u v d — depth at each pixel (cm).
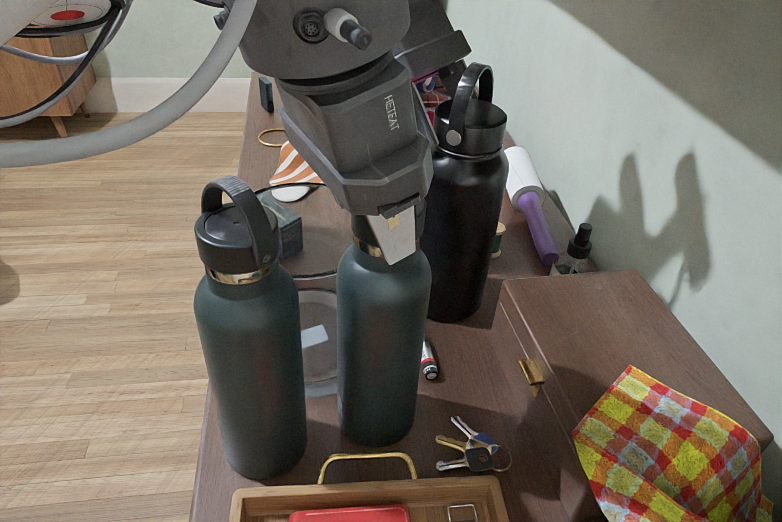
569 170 86.4
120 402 155.5
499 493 44.8
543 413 49.7
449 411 54.4
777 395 49.4
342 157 29.3
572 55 83.8
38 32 53.9
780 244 48.4
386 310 40.2
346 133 28.2
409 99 29.2
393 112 28.9
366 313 40.7
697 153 58.1
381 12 25.4
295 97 28.8
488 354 60.5
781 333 48.7
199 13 273.9
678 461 41.7
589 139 79.9
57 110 249.7
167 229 218.8
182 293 191.0
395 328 41.5
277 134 98.1
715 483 42.3
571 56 84.1
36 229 214.2
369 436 49.7
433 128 52.3
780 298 48.6
